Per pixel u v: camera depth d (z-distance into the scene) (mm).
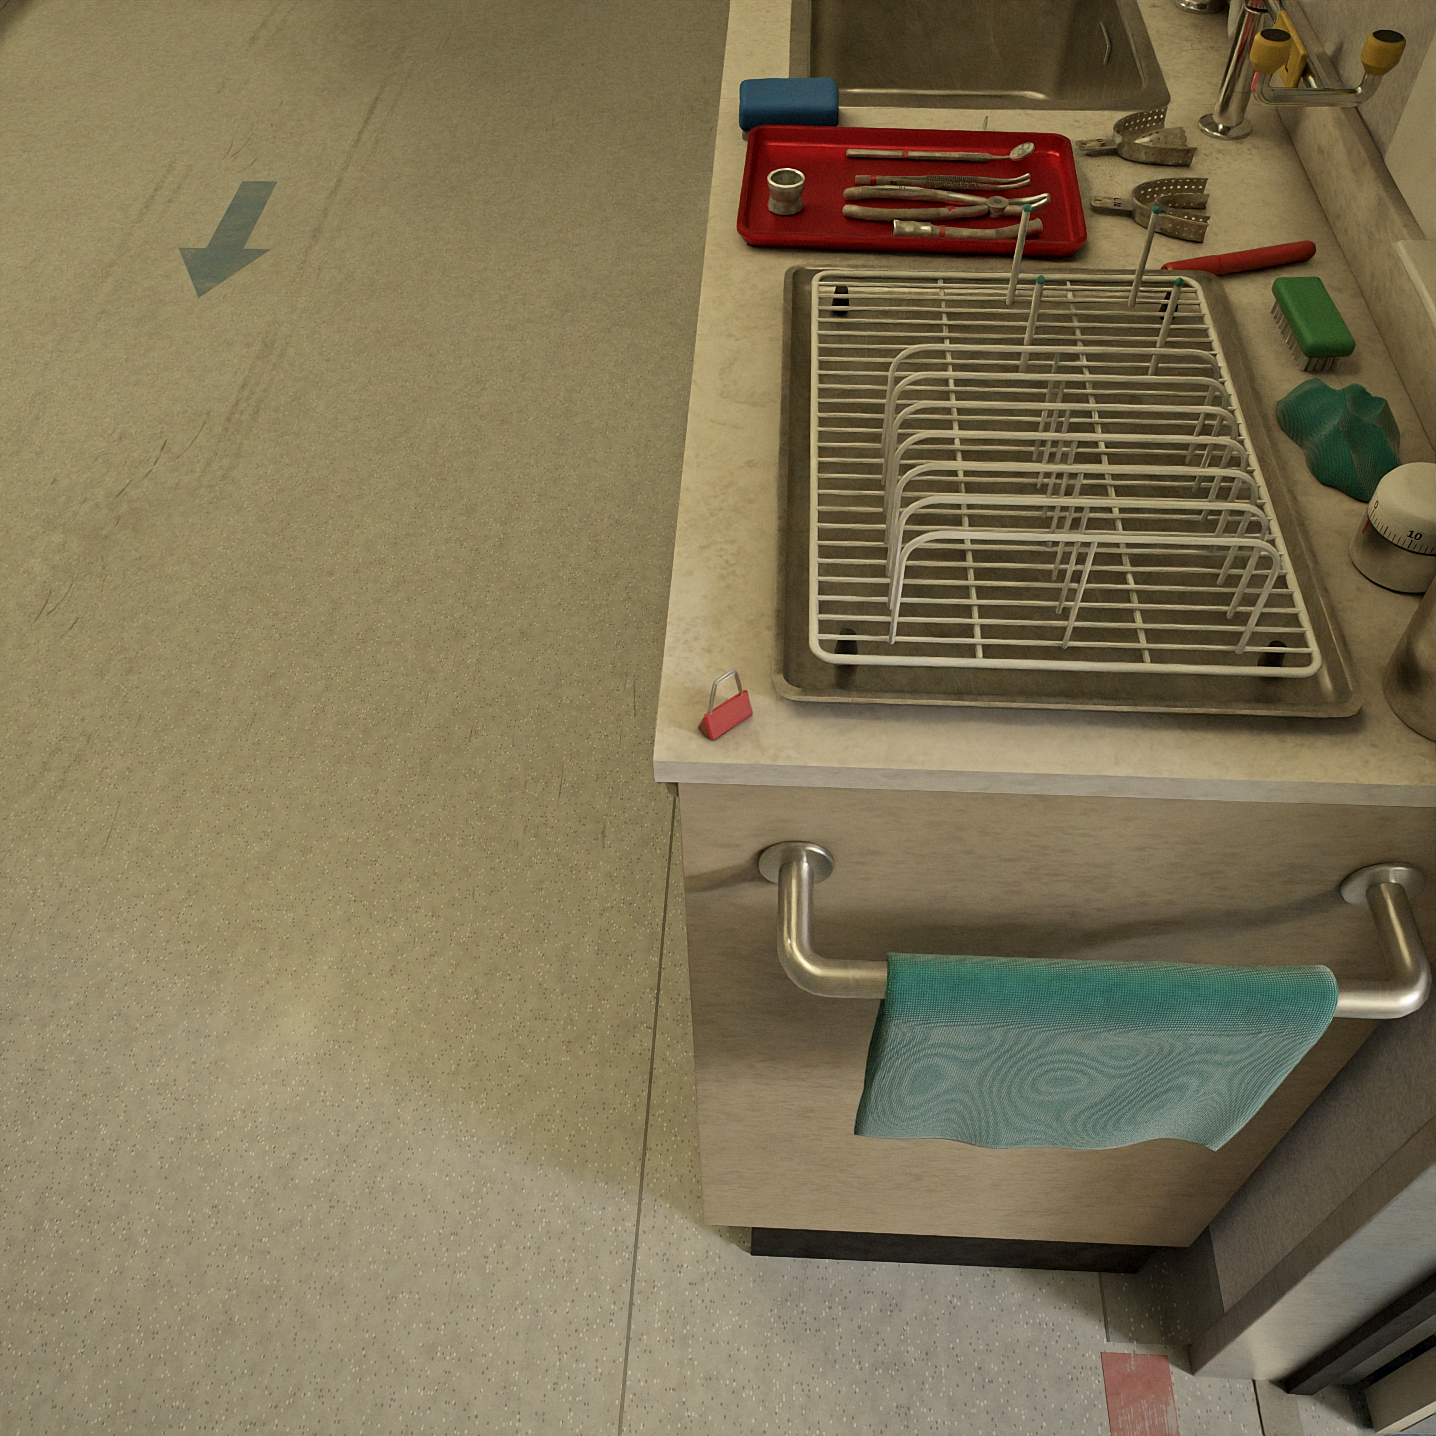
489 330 2544
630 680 1969
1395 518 784
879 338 987
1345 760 734
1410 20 986
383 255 2717
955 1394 1347
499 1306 1407
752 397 948
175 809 1828
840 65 1623
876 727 753
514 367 2467
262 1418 1341
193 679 1981
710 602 818
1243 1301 1220
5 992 1651
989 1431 1325
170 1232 1460
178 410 2397
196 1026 1618
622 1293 1414
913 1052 791
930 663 749
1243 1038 761
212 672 1989
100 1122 1542
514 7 3471
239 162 2968
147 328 2562
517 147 2997
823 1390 1351
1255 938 858
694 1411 1340
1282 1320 1183
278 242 2753
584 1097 1554
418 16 3443
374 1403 1348
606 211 2817
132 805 1833
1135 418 923
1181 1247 1419
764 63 1283
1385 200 984
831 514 863
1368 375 956
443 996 1640
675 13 3436
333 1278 1427
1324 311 959
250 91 3186
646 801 1827
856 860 809
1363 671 775
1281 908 828
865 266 1022
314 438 2341
